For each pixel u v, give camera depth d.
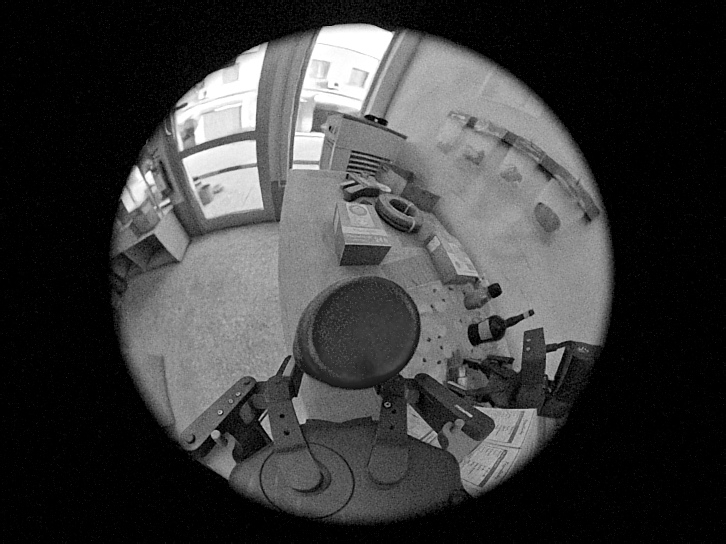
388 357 0.050
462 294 0.321
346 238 0.209
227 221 0.949
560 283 0.132
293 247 0.241
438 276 0.324
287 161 0.774
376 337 0.053
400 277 0.281
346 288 0.061
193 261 0.707
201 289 0.657
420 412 0.054
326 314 0.053
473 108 0.172
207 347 0.501
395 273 0.282
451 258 0.290
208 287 0.694
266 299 0.849
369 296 0.063
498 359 0.148
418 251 0.350
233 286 0.793
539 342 0.064
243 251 0.960
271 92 0.246
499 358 0.148
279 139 0.584
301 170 0.439
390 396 0.051
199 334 0.509
